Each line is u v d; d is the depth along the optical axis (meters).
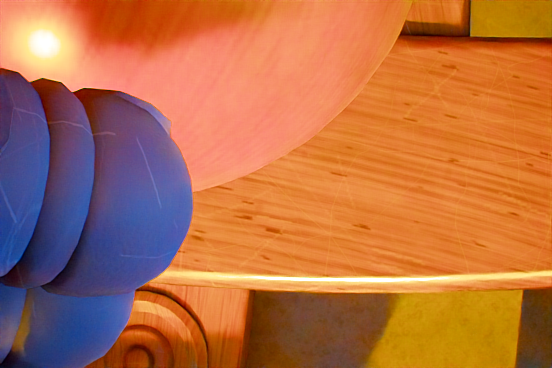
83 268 0.096
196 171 0.170
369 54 0.171
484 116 0.440
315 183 0.457
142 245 0.097
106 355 0.968
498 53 0.436
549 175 0.434
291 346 1.019
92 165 0.095
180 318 0.965
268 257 0.463
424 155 0.446
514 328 1.010
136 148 0.097
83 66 0.152
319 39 0.160
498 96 0.438
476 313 1.013
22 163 0.091
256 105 0.162
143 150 0.097
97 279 0.097
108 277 0.097
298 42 0.158
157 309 0.968
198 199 0.466
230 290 0.970
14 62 0.153
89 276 0.097
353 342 1.017
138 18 0.149
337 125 0.453
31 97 0.095
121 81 0.153
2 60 0.153
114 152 0.096
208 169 0.170
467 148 0.442
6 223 0.092
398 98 0.447
